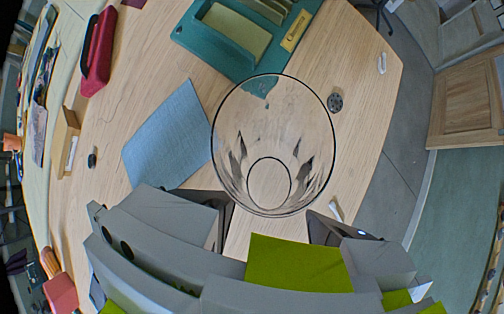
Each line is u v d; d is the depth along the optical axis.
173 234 0.051
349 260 0.060
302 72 0.249
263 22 0.234
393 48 1.169
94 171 0.229
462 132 0.699
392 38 1.170
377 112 0.256
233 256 0.244
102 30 0.190
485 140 0.414
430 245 0.848
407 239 1.124
